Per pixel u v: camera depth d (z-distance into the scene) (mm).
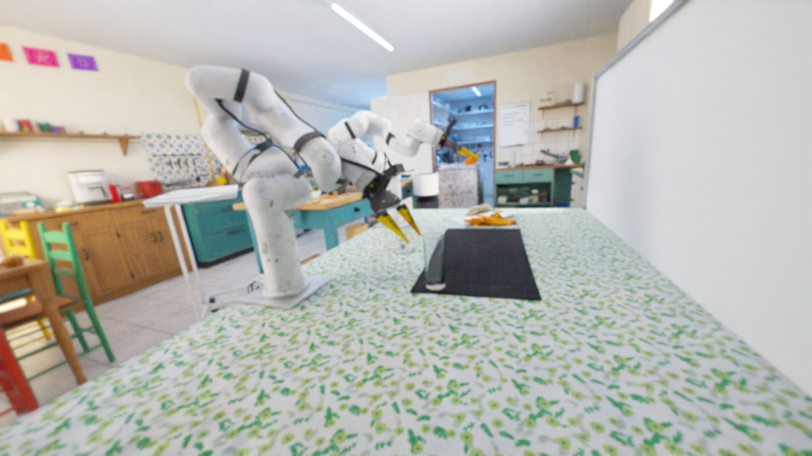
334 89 5261
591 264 858
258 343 589
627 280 743
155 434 399
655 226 813
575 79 3781
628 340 519
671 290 679
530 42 3630
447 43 3466
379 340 571
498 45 3654
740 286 505
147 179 3329
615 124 1161
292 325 647
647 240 860
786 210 424
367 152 1420
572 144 3982
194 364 539
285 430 391
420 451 350
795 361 405
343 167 781
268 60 3597
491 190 7310
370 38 3164
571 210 1588
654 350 490
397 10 2605
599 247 993
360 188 772
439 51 3715
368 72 4387
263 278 795
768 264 451
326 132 6283
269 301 749
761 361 450
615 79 1175
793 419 356
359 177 764
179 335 639
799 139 407
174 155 3530
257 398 449
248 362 534
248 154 735
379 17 2710
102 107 2957
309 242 4341
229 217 3651
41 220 2332
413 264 960
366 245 1213
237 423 407
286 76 4292
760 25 477
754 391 399
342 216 1956
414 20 2820
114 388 492
